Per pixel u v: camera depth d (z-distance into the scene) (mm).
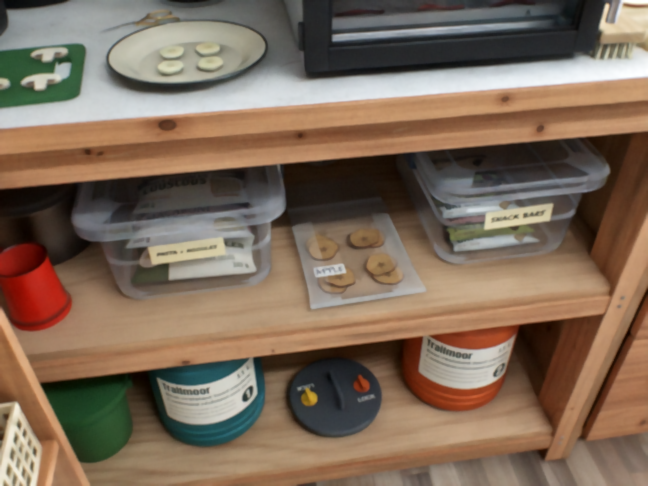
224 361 1080
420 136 741
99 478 1180
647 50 749
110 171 709
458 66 723
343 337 960
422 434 1247
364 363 1388
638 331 1033
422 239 1086
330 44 665
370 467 1226
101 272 1028
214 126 651
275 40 790
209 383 1094
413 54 683
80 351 904
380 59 681
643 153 878
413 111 675
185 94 675
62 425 1081
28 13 877
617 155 1003
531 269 1022
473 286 993
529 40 693
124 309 961
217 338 931
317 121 665
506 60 735
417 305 961
